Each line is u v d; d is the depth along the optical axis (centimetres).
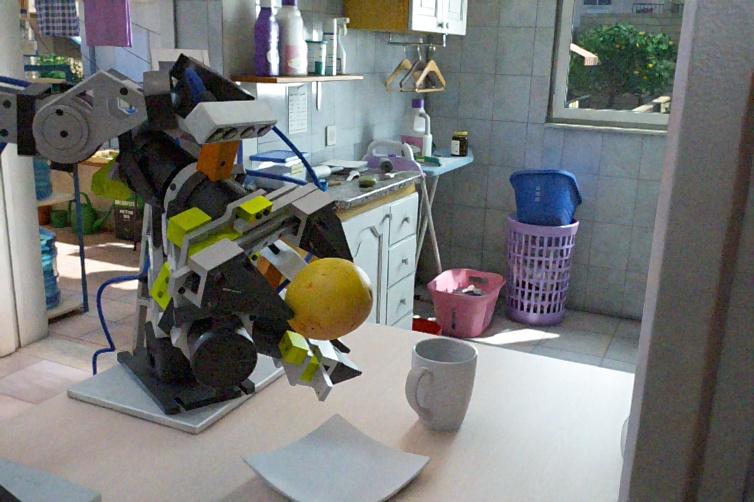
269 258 77.5
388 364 113.5
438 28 335.6
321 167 282.0
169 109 62.5
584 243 401.2
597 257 399.8
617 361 342.8
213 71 63.5
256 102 65.0
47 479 78.9
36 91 62.5
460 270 396.7
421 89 363.0
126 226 523.4
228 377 69.3
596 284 403.4
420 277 449.0
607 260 397.9
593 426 96.4
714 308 7.1
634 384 7.7
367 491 79.3
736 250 7.0
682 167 6.9
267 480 79.7
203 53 84.8
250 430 92.7
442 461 87.0
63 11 514.6
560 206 362.2
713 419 7.7
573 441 92.5
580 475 85.0
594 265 401.5
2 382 302.2
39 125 60.6
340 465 84.2
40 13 526.2
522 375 111.1
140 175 64.3
